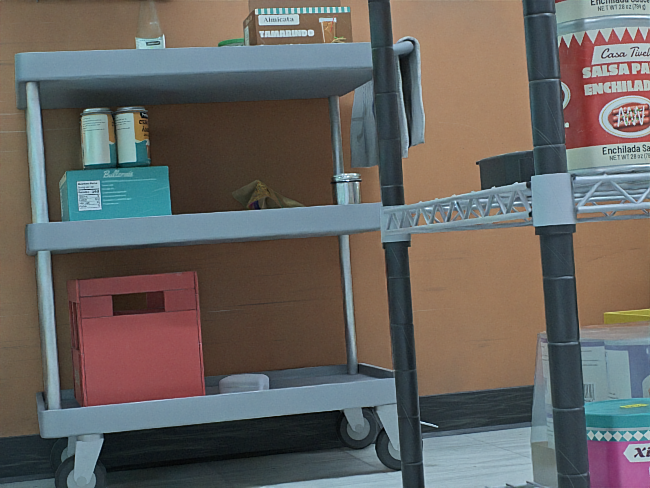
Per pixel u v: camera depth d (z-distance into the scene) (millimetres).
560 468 975
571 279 973
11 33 2784
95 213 2462
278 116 2921
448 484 2369
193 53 2435
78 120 2813
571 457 969
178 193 2862
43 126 2795
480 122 3038
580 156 1012
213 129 2885
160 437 2833
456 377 3006
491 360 3028
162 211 2496
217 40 2892
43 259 2375
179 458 2842
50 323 2375
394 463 2546
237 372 2882
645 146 1002
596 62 1004
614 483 1007
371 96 2839
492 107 3047
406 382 1383
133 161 2506
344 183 2568
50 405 2373
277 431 2897
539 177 972
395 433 2543
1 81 2776
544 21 973
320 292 2933
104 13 2833
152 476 2704
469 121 3032
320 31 2550
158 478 2672
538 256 3064
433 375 2993
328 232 2528
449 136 3019
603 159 1003
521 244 3055
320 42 2550
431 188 3004
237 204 2893
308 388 2470
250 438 2882
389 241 1382
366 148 2875
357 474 2549
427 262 2997
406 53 2609
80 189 2457
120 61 2401
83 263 2807
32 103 2378
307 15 2545
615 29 1001
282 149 2921
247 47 2460
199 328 2478
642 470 999
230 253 2886
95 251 2785
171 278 2467
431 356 2993
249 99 2865
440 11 3022
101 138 2494
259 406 2446
